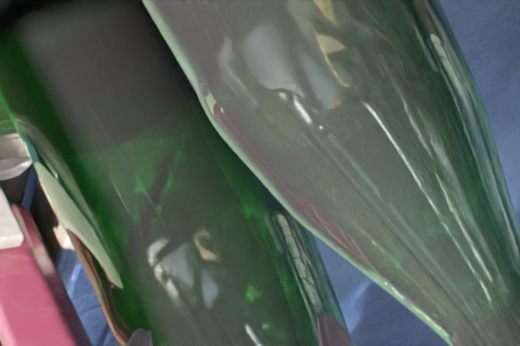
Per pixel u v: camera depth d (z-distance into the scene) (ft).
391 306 8.324
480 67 6.882
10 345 2.218
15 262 2.320
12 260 2.321
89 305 2.864
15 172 2.429
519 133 7.503
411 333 8.703
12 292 2.279
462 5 6.448
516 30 6.783
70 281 2.502
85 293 2.827
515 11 6.664
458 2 6.418
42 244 2.386
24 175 2.457
